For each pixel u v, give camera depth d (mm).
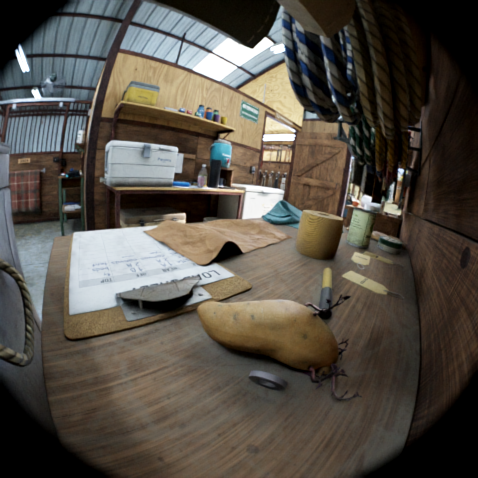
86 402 67
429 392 62
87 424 52
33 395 70
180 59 3506
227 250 380
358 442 55
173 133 2030
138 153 1356
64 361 89
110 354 115
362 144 256
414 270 348
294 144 3816
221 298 220
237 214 2289
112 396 81
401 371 106
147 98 1452
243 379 119
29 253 1420
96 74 3090
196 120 1924
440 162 262
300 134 3653
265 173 4589
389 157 214
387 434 52
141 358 121
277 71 3921
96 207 1670
